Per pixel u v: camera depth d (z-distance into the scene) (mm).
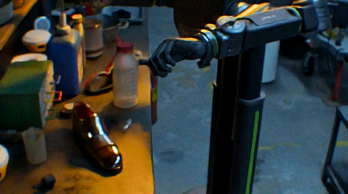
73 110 1505
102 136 1426
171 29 5109
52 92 1520
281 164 2997
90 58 2097
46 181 1269
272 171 2924
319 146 3208
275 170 2935
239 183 2007
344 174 2705
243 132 1889
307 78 4194
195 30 1632
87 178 1340
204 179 2814
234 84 1853
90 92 1817
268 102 3739
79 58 1773
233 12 1487
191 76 4076
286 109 3654
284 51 4738
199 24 1609
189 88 3871
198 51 973
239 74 1804
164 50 921
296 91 3945
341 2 3846
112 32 2254
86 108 1542
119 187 1317
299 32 1148
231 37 1016
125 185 1328
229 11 1498
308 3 1171
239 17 1039
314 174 2915
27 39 2111
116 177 1357
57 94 1762
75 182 1318
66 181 1317
